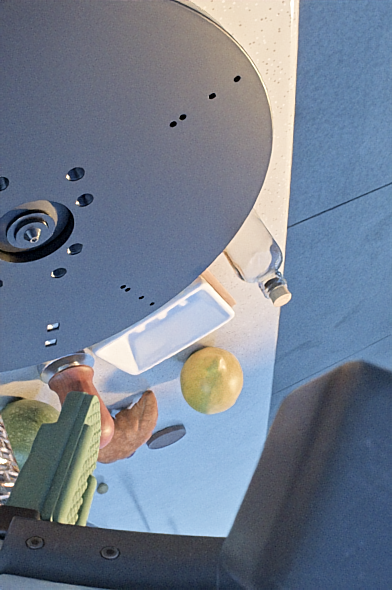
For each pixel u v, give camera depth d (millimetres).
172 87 278
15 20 211
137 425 718
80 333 423
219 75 284
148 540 129
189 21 249
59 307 386
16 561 118
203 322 553
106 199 323
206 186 351
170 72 269
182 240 385
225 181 355
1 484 363
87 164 295
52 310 385
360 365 50
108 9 226
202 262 417
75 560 121
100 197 319
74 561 120
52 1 211
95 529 131
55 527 131
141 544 128
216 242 405
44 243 339
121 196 326
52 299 375
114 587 114
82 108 265
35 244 324
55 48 231
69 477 165
